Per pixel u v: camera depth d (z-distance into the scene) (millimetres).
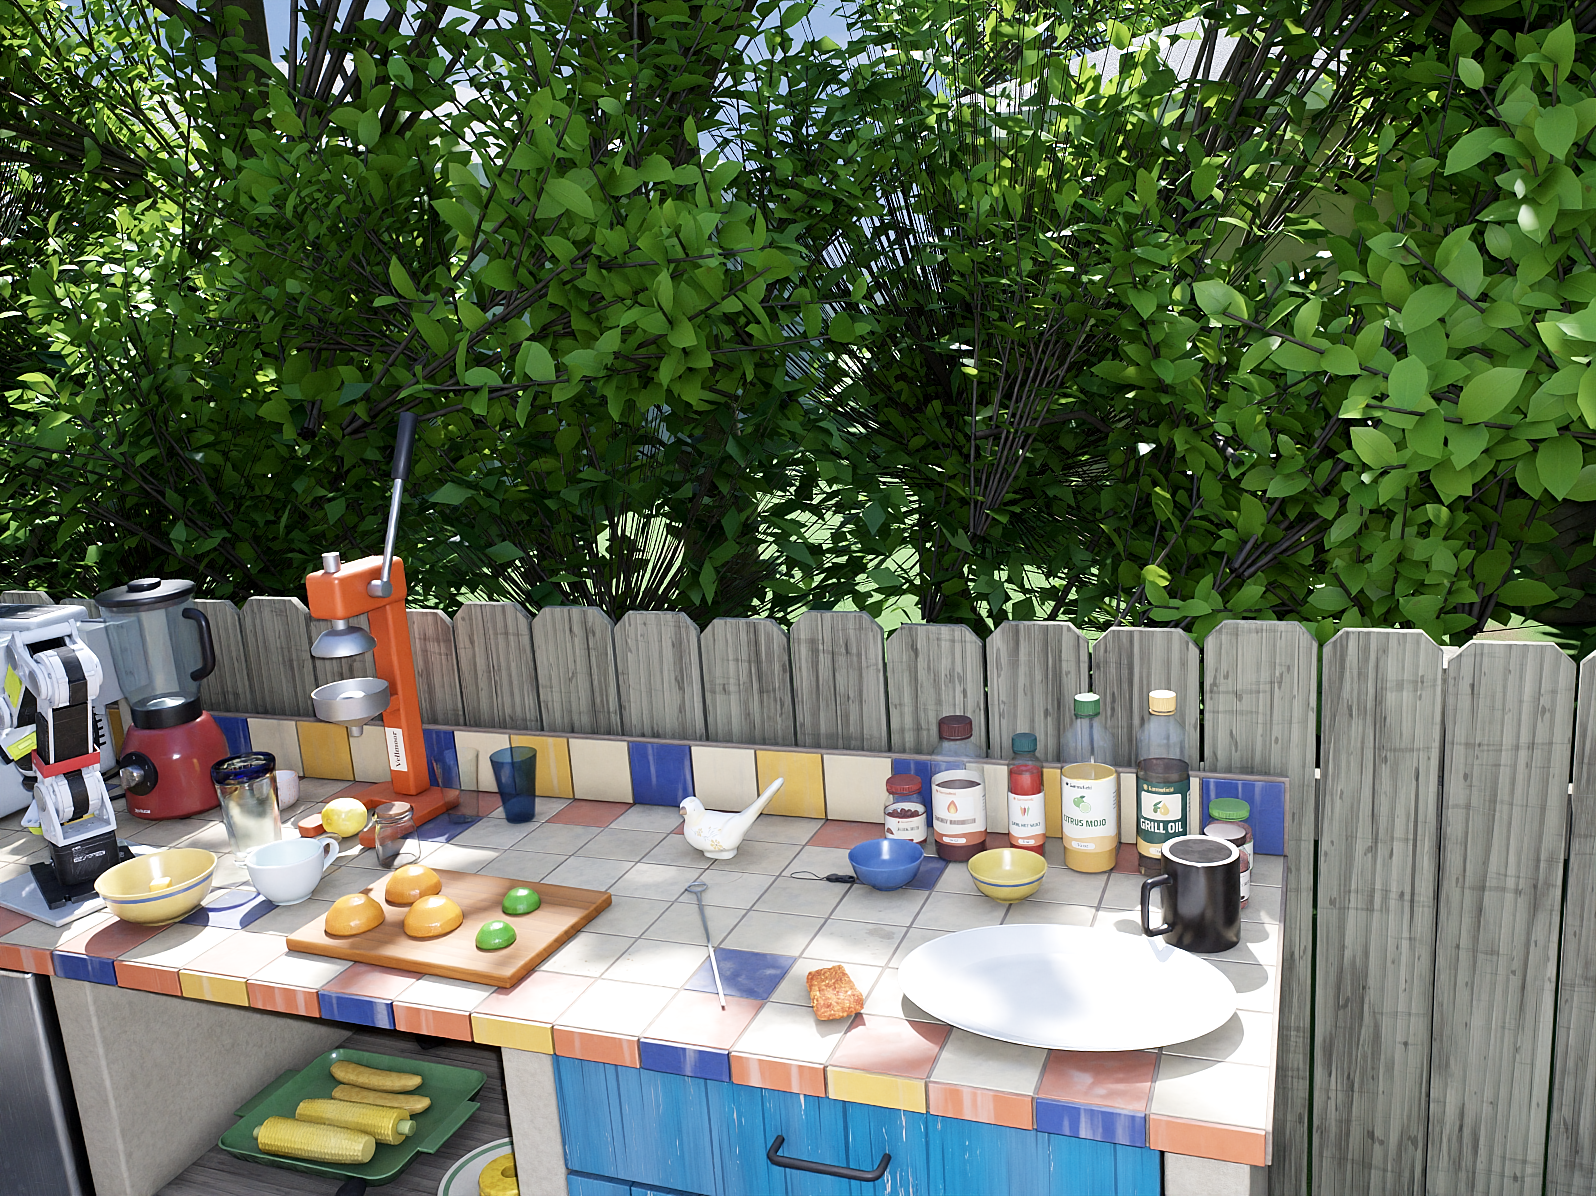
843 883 1789
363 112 5234
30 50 6846
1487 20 5950
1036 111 4354
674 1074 1489
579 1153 1565
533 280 4068
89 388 4475
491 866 1919
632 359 3964
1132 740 1845
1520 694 1662
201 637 2136
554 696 2158
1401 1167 1856
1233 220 4363
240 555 5122
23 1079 1869
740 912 1726
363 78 5190
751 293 4145
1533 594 3720
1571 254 3534
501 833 2036
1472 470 3007
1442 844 1737
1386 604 3731
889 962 1577
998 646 1881
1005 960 1549
